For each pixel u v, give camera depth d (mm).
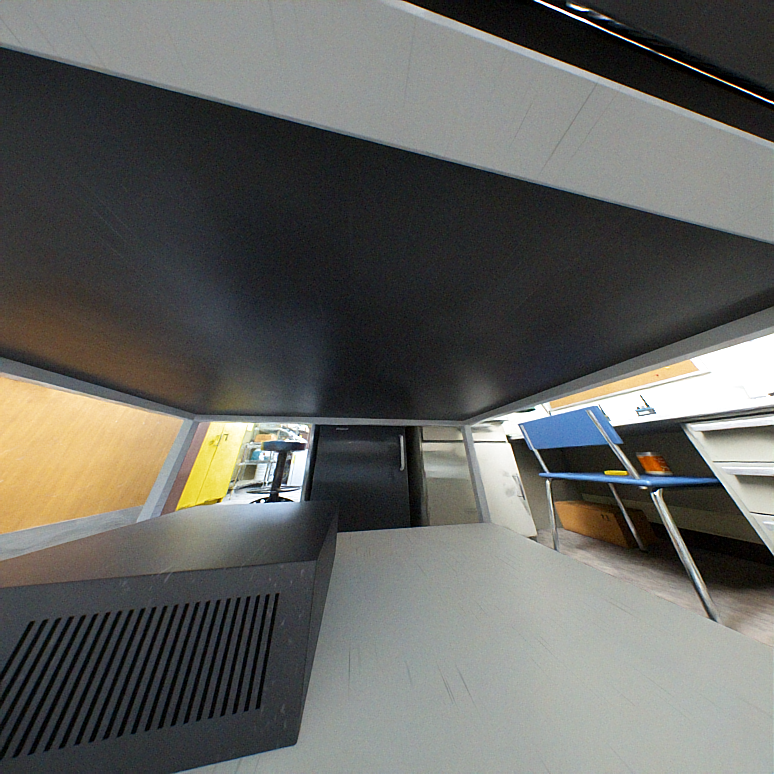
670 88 104
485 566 465
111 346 328
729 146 107
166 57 81
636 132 102
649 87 104
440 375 455
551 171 115
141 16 74
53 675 170
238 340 316
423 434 1094
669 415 633
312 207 151
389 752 171
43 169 130
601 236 173
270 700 183
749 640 271
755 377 823
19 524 676
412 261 193
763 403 488
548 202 150
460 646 267
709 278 216
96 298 232
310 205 150
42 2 72
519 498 1030
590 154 109
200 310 253
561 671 234
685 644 266
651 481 613
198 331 293
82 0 71
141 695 173
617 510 1036
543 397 565
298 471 3460
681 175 117
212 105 108
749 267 203
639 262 197
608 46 93
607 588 382
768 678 224
